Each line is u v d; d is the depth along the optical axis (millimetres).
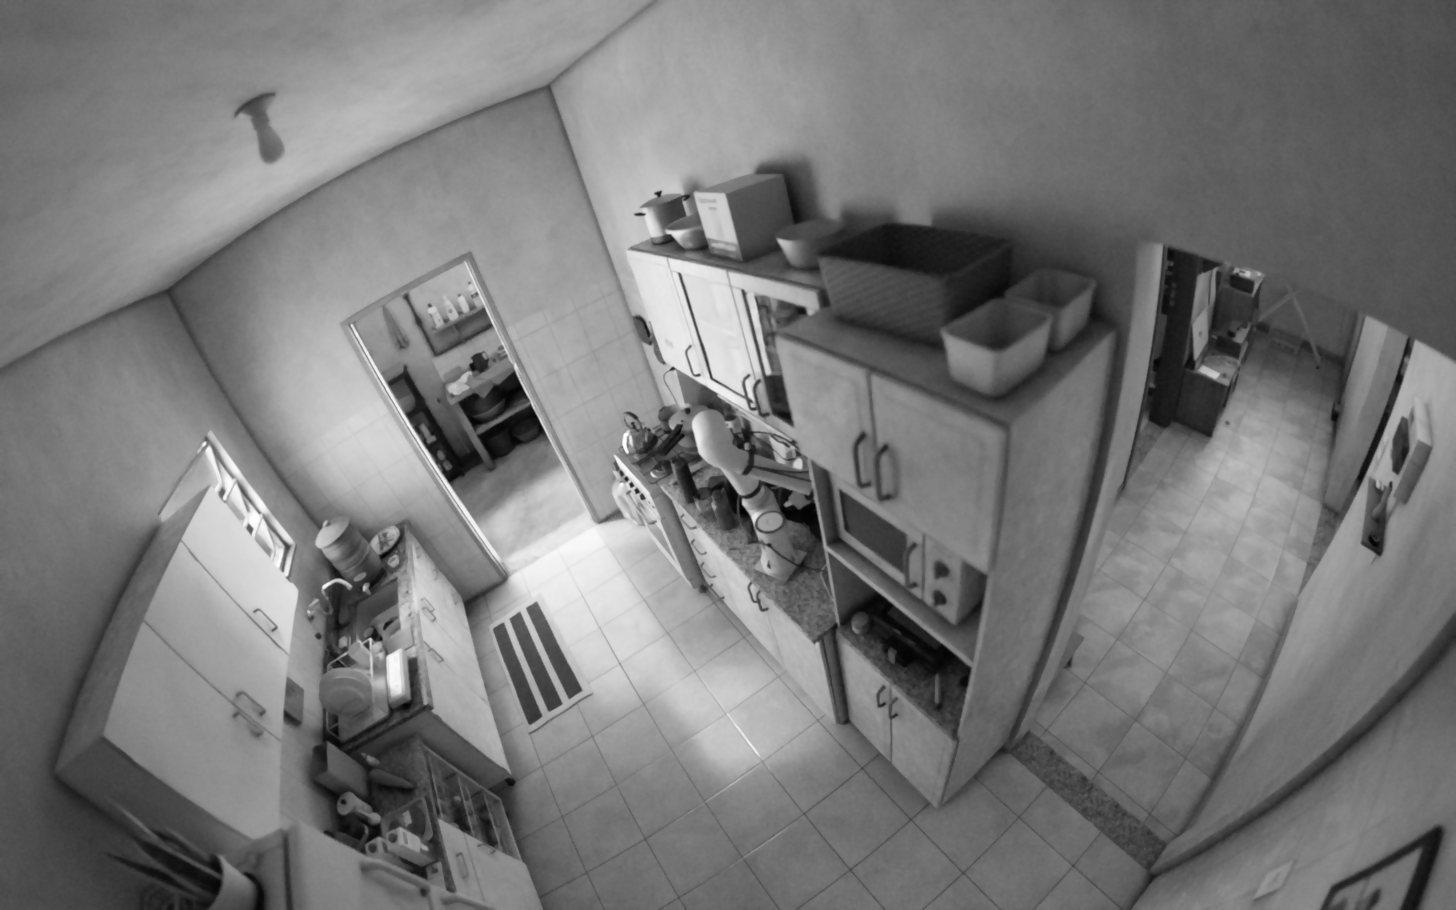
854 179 1246
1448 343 241
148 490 1348
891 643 1578
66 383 972
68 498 881
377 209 2405
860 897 1674
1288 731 943
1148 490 2729
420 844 1417
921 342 949
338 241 2358
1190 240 618
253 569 1519
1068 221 817
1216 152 498
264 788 977
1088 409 876
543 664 3065
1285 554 1971
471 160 2559
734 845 1991
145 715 700
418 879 916
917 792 1956
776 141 1405
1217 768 1442
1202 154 521
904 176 1105
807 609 1869
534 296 3095
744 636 2884
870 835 1872
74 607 773
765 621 2327
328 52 719
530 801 2355
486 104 2355
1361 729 478
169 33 305
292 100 848
